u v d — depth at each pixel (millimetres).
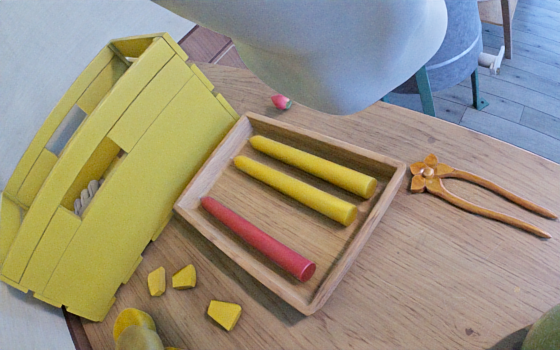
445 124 342
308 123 438
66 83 615
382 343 252
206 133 460
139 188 410
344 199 342
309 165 364
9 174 567
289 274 323
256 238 341
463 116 1211
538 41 1194
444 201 297
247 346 304
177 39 778
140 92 371
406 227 303
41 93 576
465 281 247
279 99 456
